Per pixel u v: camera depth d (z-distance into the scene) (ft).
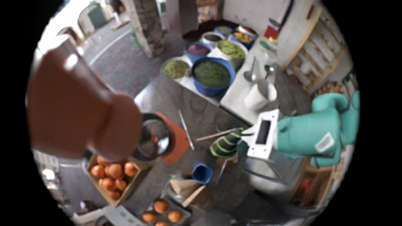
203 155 1.377
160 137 0.882
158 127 0.907
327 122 0.165
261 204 1.900
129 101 0.360
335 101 0.187
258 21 7.227
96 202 2.309
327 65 1.974
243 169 3.348
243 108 1.651
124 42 7.795
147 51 5.919
